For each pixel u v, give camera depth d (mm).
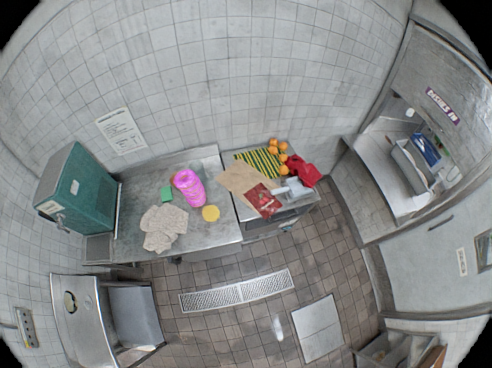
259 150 1040
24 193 386
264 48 502
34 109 240
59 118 391
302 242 1523
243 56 526
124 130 661
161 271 1375
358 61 550
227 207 849
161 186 915
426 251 619
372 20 273
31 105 209
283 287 1315
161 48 398
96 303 537
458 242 314
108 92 456
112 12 163
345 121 1024
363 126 1057
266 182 919
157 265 1402
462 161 258
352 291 1224
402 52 364
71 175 470
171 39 379
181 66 500
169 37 368
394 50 403
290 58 558
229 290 1311
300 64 591
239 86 663
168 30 340
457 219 346
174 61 469
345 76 657
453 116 238
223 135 925
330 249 1471
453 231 375
